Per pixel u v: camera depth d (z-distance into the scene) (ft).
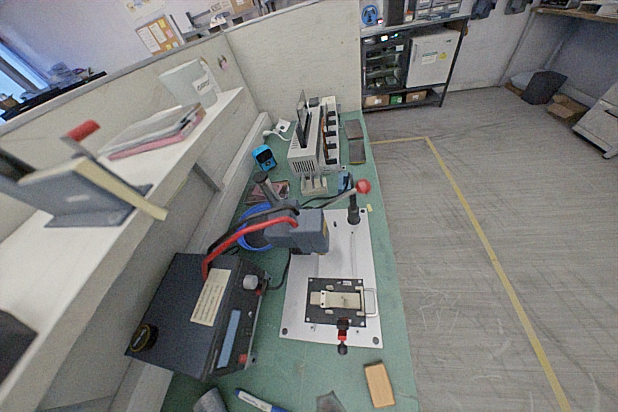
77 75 7.418
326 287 1.274
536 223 3.523
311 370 1.107
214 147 2.139
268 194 1.013
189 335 0.892
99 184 0.447
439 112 6.898
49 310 0.365
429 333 2.887
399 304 1.236
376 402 0.885
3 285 0.467
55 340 0.339
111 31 6.833
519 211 3.775
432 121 6.614
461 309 2.979
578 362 2.177
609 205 3.327
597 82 4.990
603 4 3.565
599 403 1.889
